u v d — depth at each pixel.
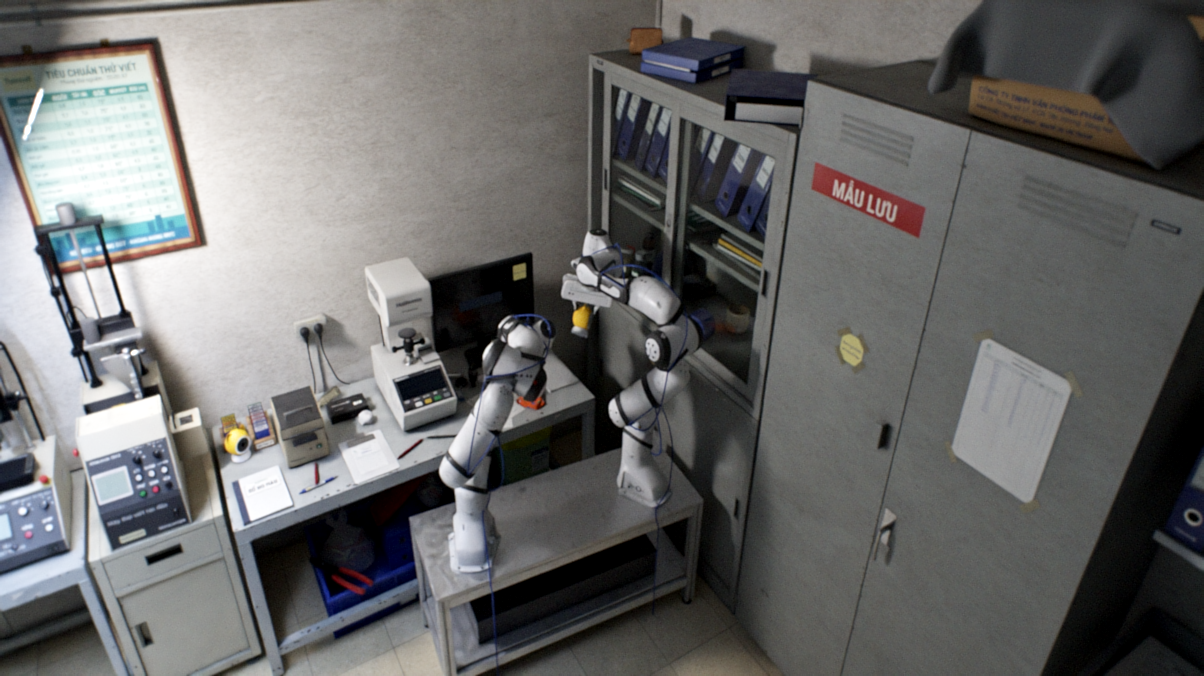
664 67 2.653
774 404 2.405
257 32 2.445
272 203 2.679
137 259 2.518
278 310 2.843
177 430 2.510
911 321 1.868
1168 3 1.339
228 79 2.454
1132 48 1.366
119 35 2.254
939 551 1.950
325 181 2.749
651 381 2.532
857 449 2.127
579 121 3.222
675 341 2.401
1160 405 1.438
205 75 2.414
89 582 2.328
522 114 3.066
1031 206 1.543
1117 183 1.394
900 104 1.783
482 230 3.178
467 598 2.458
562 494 2.808
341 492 2.563
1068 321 1.529
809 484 2.342
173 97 2.391
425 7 2.697
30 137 2.229
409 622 2.941
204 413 2.846
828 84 1.951
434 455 2.725
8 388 2.339
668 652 2.840
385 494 3.170
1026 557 1.731
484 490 2.494
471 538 2.499
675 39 3.140
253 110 2.529
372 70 2.684
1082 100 1.487
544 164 3.213
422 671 2.763
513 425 2.876
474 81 2.903
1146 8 1.345
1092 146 1.492
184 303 2.652
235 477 2.617
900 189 1.811
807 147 2.042
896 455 2.005
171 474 2.338
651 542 2.949
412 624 2.933
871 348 2.000
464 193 3.066
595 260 2.602
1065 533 1.635
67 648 2.827
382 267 2.855
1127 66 1.385
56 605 2.831
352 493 2.589
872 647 2.254
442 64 2.810
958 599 1.930
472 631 2.724
